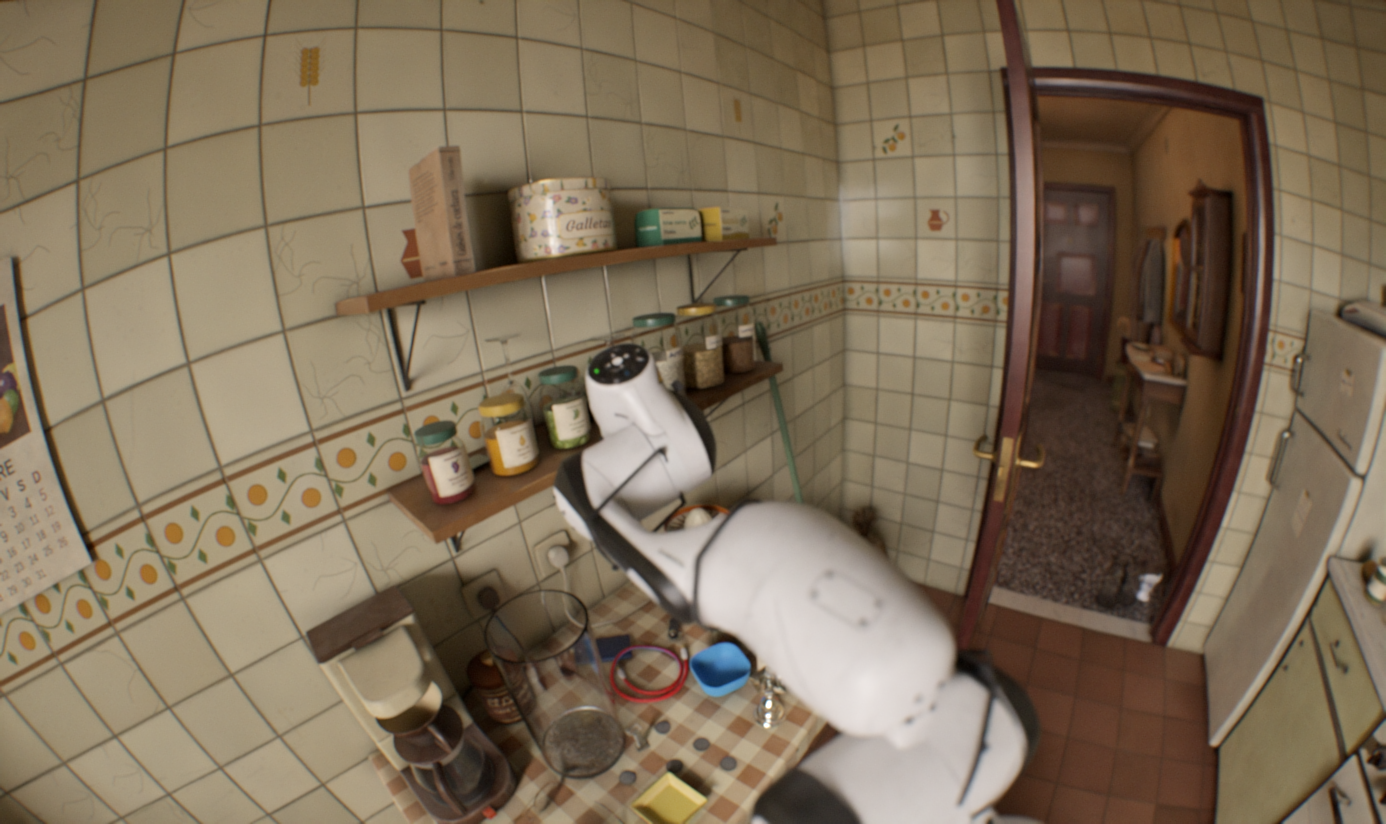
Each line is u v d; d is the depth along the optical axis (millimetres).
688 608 349
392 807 694
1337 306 647
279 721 532
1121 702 1227
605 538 416
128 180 280
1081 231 4108
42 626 192
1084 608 1715
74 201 212
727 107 1157
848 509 2214
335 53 466
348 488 635
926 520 1973
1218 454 1157
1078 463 2895
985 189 1410
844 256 1827
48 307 214
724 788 643
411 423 706
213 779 402
